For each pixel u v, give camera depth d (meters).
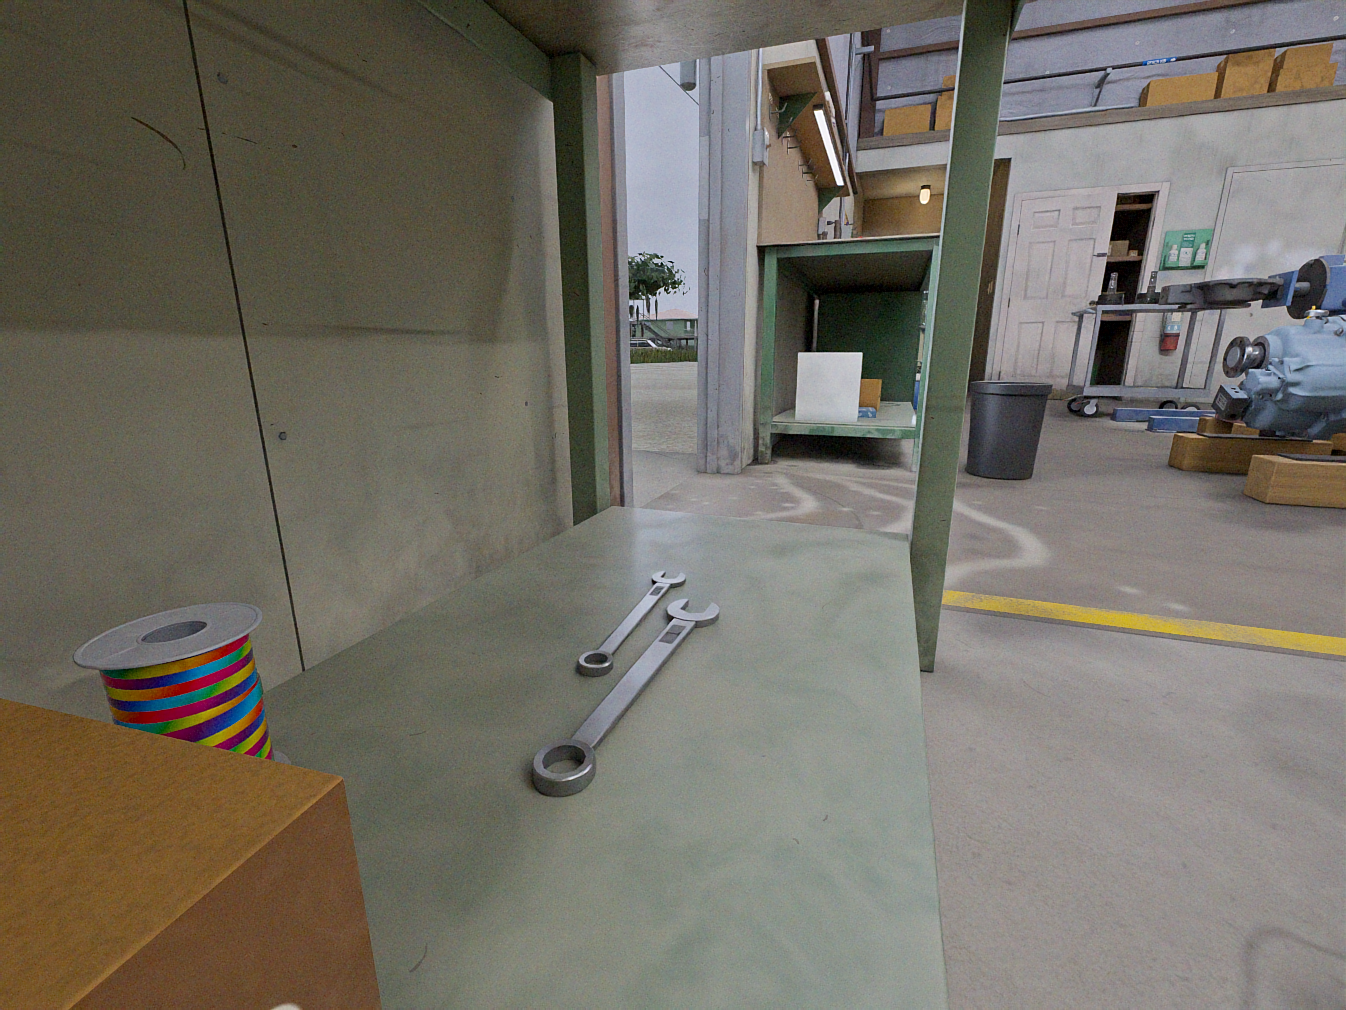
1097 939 0.468
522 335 0.909
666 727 0.416
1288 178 5.258
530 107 0.882
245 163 0.509
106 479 0.436
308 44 0.553
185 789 0.153
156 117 0.447
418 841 0.318
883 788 0.358
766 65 2.178
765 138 2.123
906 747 0.396
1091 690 0.817
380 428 0.668
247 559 0.538
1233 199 5.413
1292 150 5.216
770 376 2.449
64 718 0.182
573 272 0.901
